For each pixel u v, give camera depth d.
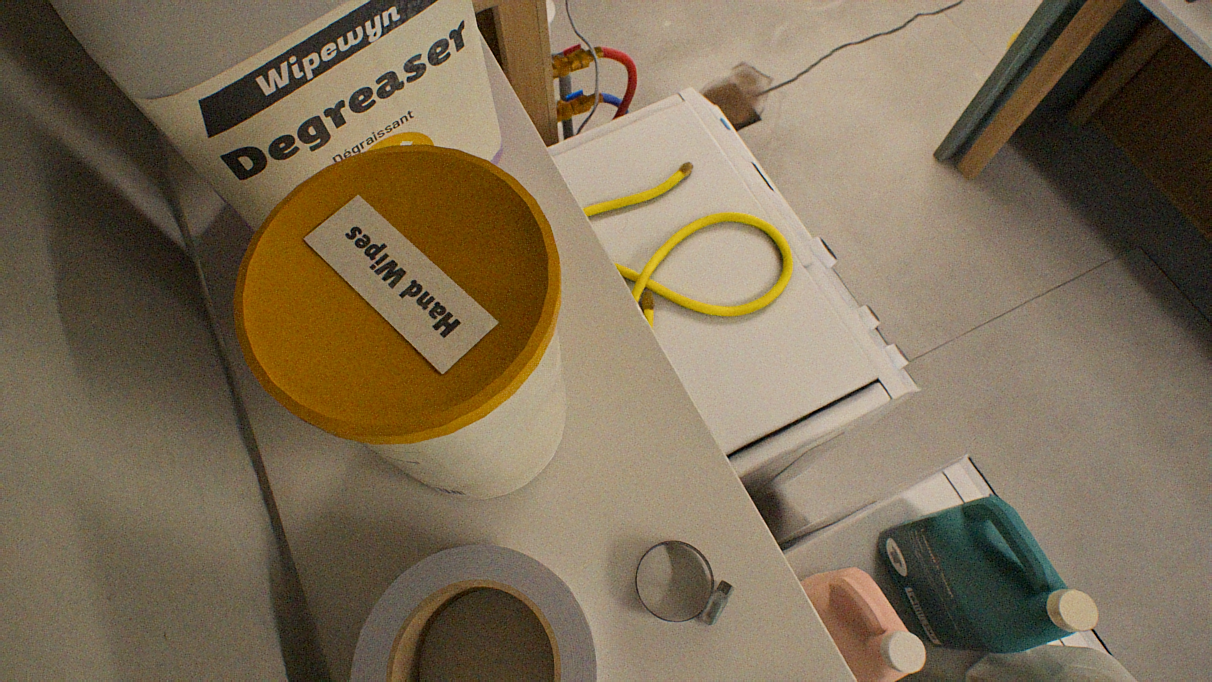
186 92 0.277
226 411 0.397
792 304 1.068
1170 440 1.937
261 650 0.312
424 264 0.242
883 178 2.288
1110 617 1.775
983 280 2.139
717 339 1.050
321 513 0.384
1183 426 1.950
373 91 0.337
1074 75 2.175
